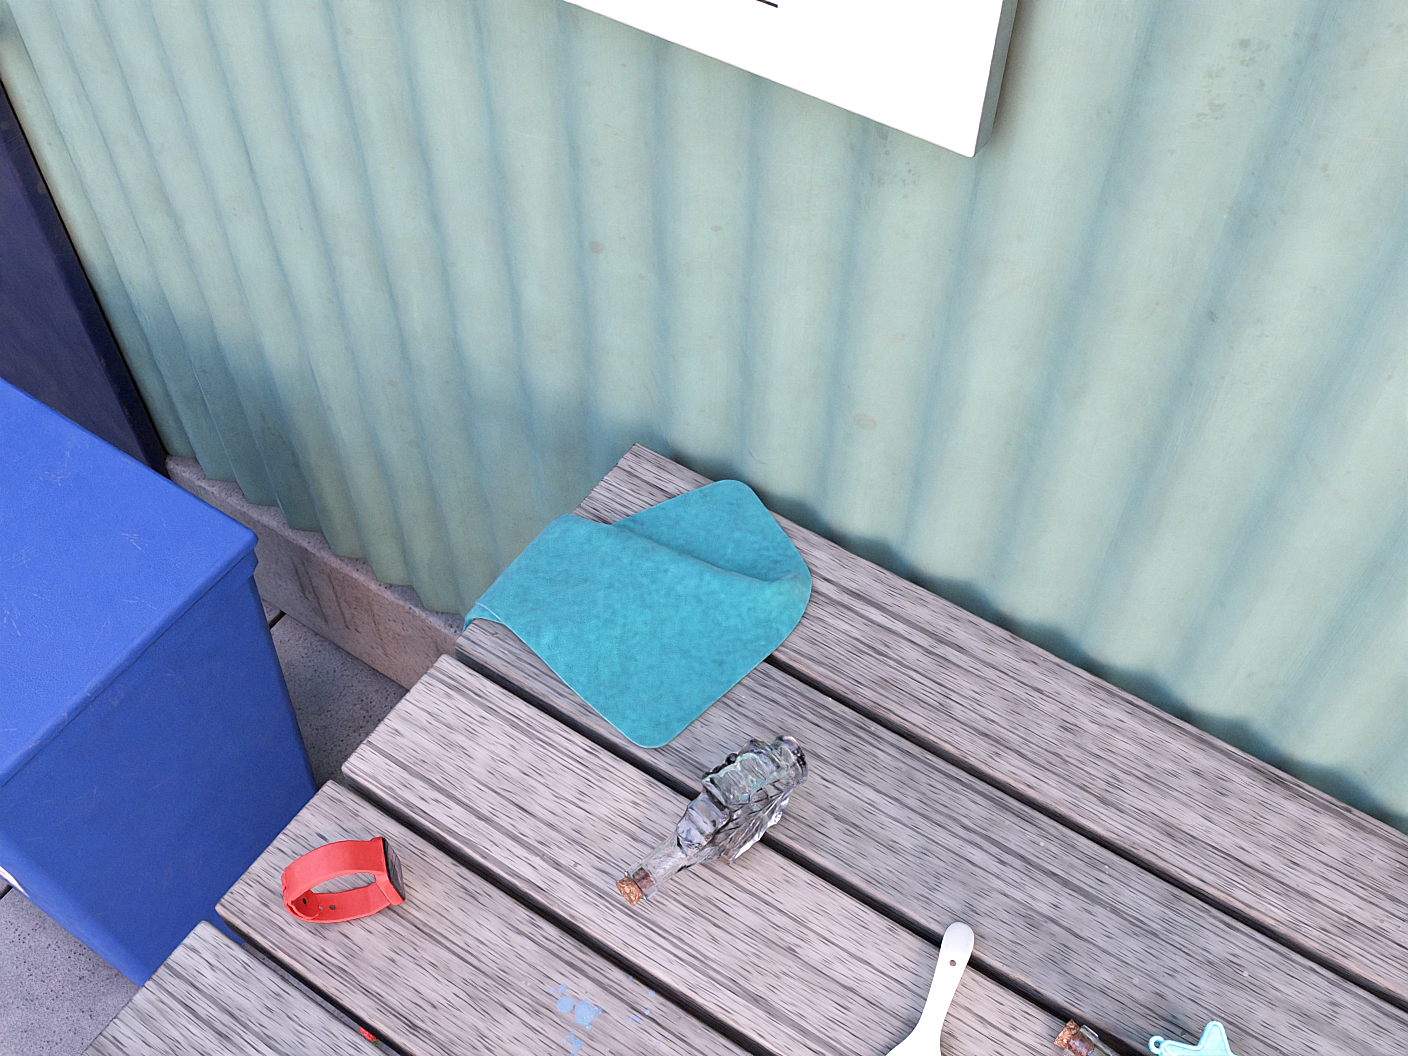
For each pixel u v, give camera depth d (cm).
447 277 120.3
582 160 98.9
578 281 110.9
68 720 118.9
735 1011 87.7
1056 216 80.8
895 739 99.8
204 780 145.2
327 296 135.8
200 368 161.9
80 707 119.5
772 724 100.4
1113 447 90.8
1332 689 92.6
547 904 92.1
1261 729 101.3
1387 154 67.1
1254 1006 88.2
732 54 80.7
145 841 140.8
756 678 102.8
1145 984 89.1
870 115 78.2
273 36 109.7
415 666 185.1
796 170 88.6
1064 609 105.5
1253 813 96.5
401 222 118.2
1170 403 85.1
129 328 167.6
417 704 101.0
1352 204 69.6
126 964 150.3
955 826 95.7
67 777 124.3
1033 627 107.8
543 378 121.8
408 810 96.0
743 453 113.6
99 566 127.5
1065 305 84.7
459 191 110.5
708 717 100.7
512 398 129.3
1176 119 71.0
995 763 98.7
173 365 167.0
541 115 99.7
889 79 75.7
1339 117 65.9
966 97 73.7
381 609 177.8
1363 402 75.9
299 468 169.2
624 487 113.6
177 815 143.8
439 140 106.8
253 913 91.1
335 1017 87.2
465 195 110.7
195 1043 85.9
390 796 96.5
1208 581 94.2
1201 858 94.4
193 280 150.4
